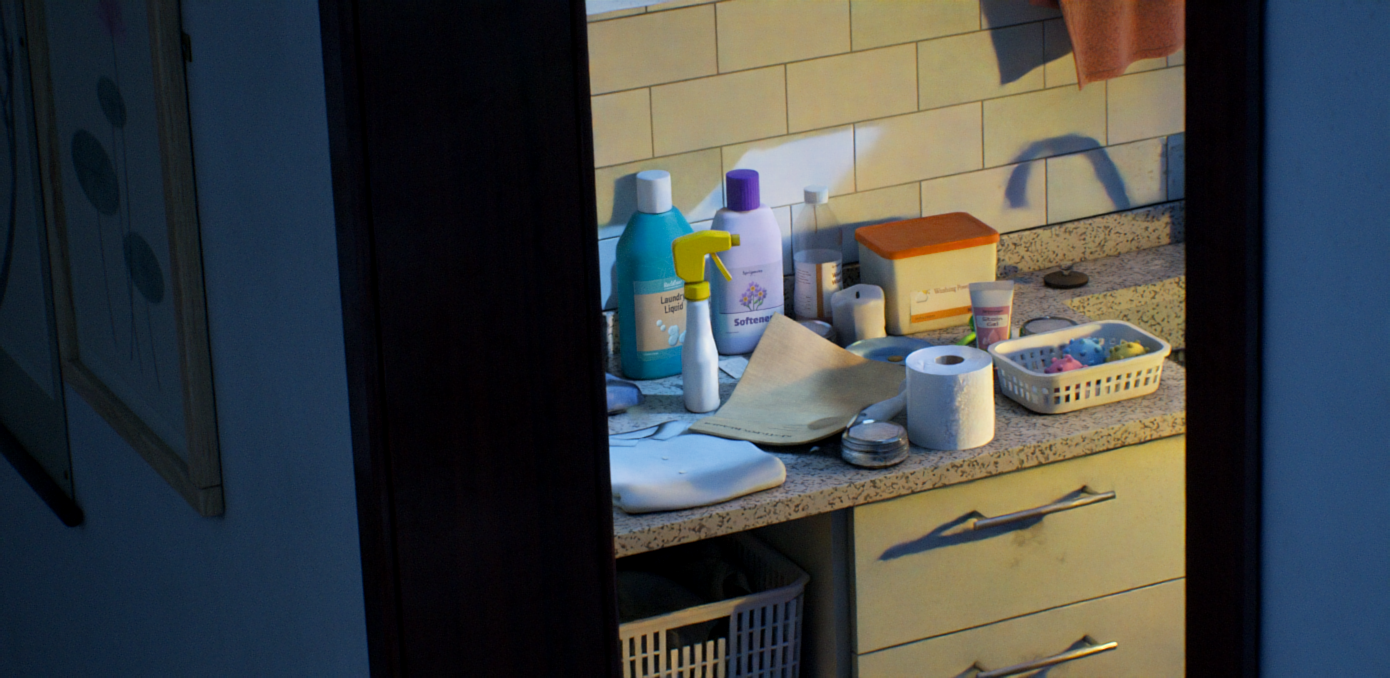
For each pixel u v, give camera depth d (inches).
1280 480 65.68
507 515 111.02
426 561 110.29
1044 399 191.91
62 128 133.69
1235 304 64.99
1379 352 62.20
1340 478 63.94
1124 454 190.27
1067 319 199.50
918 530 186.19
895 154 206.19
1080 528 190.38
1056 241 211.71
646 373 197.44
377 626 110.96
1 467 153.63
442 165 106.97
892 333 202.31
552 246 109.19
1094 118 211.09
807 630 189.63
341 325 110.75
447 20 105.79
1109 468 190.11
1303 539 65.34
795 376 194.60
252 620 124.64
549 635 112.77
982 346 195.01
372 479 108.96
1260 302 65.24
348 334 108.56
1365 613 63.97
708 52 199.52
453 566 110.72
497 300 108.91
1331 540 64.54
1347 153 62.01
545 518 111.60
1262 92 64.00
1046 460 187.34
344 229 107.22
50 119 134.37
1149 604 193.59
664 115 199.44
